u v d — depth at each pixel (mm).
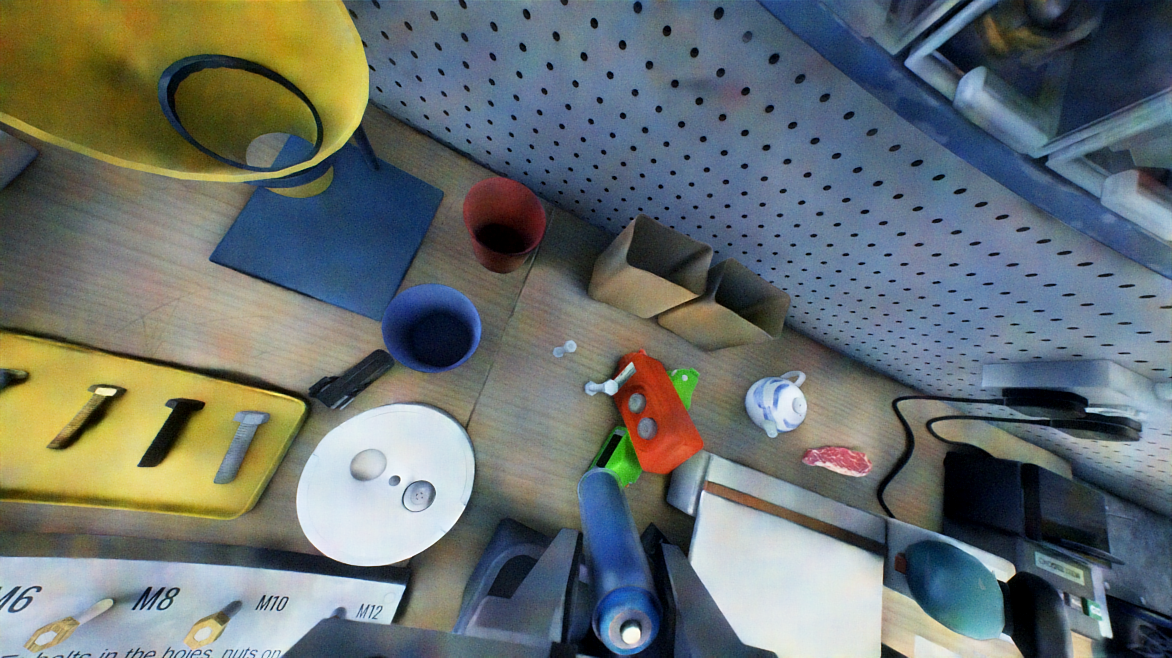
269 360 360
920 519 639
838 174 315
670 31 255
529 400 439
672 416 363
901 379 668
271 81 256
